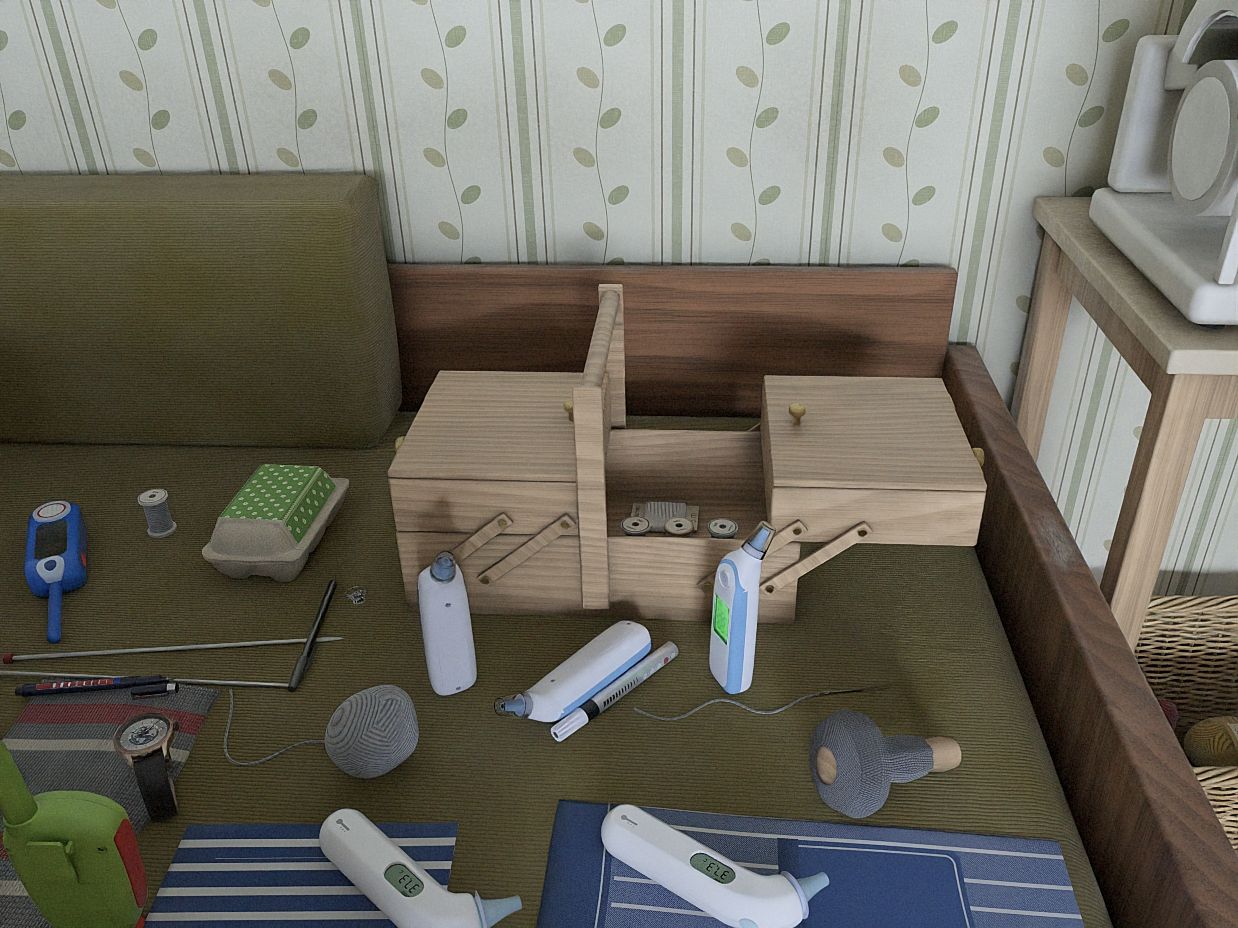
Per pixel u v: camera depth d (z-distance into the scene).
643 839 0.704
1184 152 0.888
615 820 0.718
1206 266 0.860
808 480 0.869
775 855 0.731
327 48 1.163
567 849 0.738
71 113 1.222
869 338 1.249
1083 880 0.715
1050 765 0.811
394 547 1.063
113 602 0.995
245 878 0.723
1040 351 1.231
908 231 1.220
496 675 0.897
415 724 0.791
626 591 0.942
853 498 0.873
